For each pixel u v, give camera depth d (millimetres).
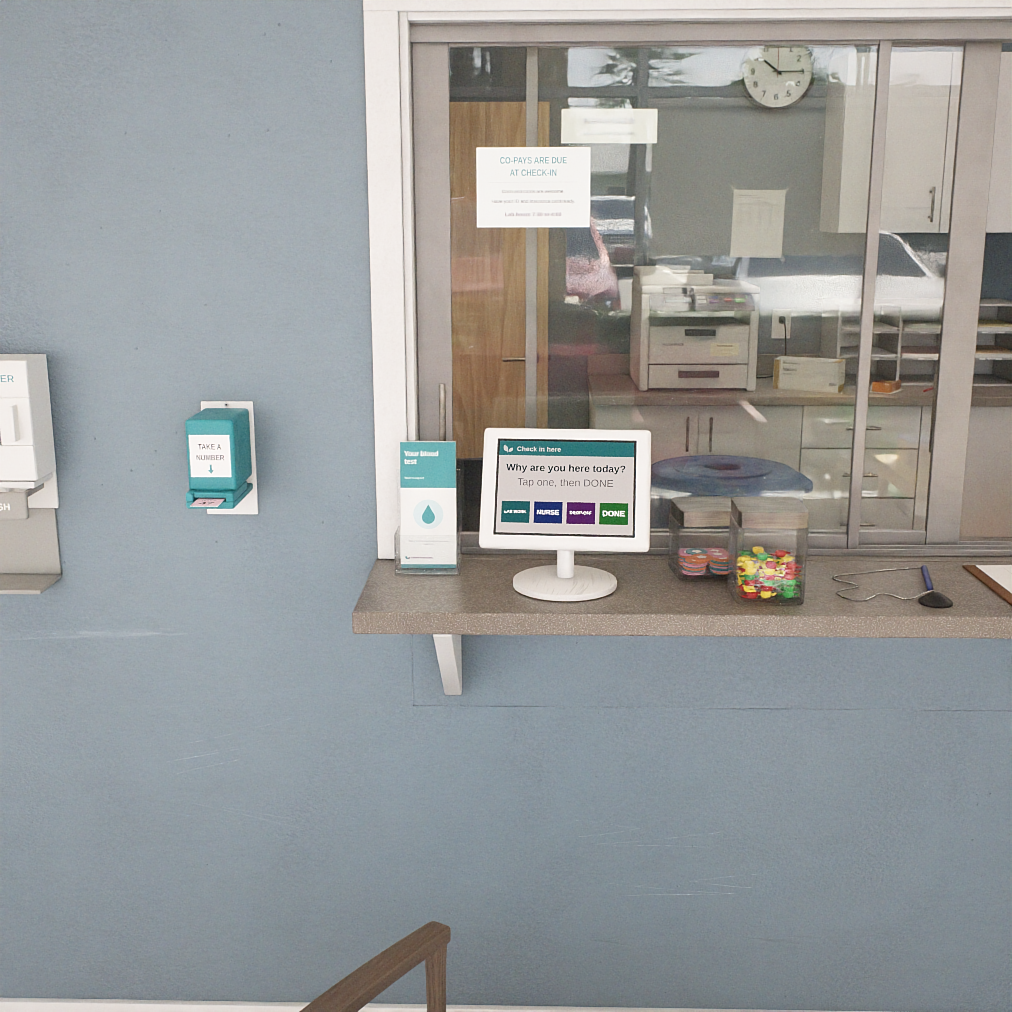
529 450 2016
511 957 2395
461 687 2253
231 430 2036
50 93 2045
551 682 2261
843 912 2353
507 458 2016
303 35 2012
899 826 2308
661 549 2228
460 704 2276
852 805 2301
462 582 2072
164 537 2217
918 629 1904
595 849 2337
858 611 1923
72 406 2166
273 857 2360
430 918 2381
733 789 2300
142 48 2024
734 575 2107
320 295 2109
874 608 1936
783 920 2360
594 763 2296
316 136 2049
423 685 2269
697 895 2353
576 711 2273
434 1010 1841
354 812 2333
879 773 2284
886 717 2258
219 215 2083
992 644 2220
